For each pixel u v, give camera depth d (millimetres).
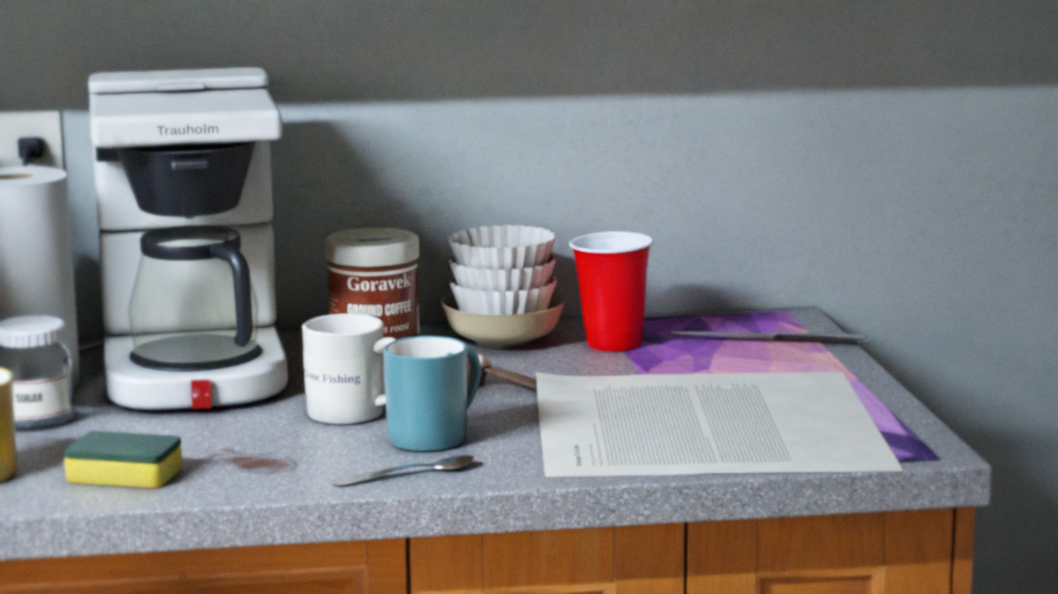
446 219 2483
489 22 2434
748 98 2496
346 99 2433
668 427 2093
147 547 1880
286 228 2460
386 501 1900
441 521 1911
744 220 2532
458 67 2441
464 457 1977
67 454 1938
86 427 2113
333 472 1970
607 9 2449
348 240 2331
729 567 2004
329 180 2453
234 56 2404
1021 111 2546
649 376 2269
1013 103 2542
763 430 2080
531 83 2457
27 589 1920
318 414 2117
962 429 2635
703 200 2519
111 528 1871
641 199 2509
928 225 2565
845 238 2554
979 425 2637
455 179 2473
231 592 1949
